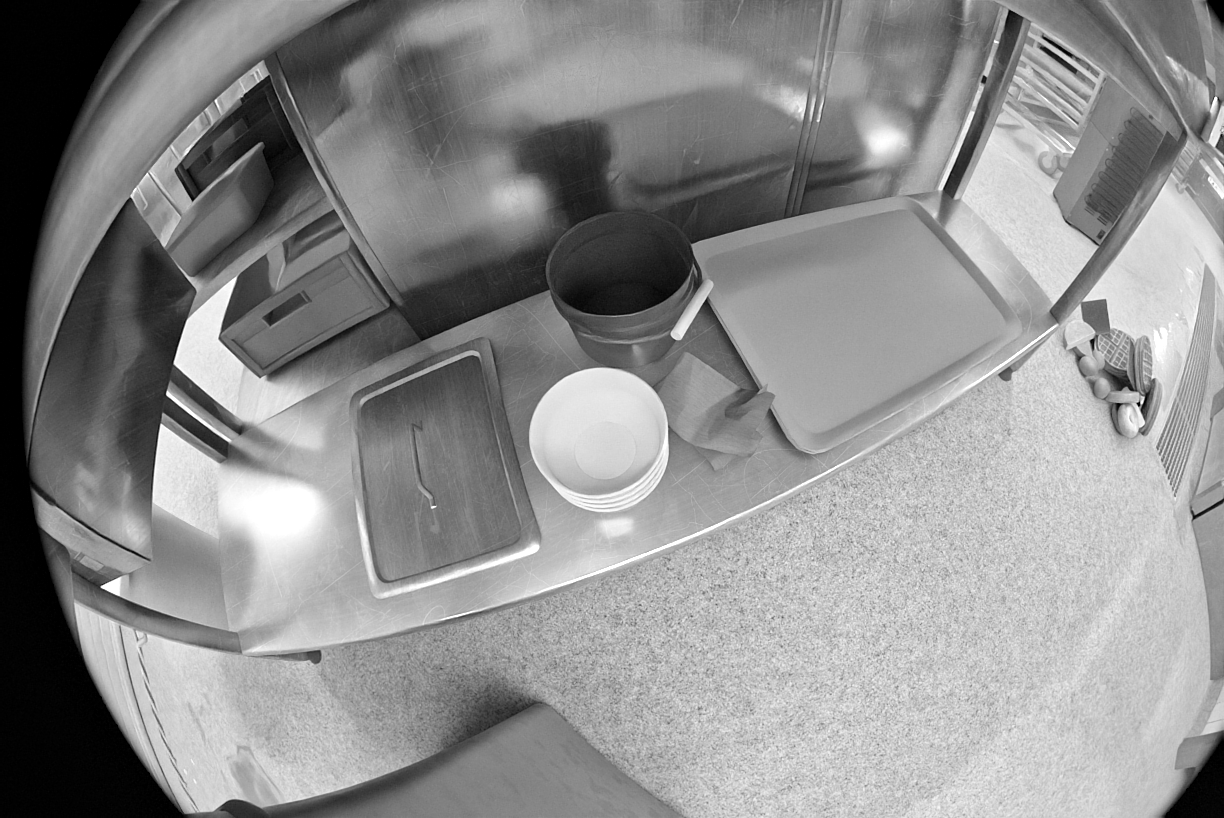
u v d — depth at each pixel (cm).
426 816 15.1
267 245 37.2
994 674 53.2
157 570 27.4
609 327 48.9
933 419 80.8
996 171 135.7
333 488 49.2
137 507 12.4
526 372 58.6
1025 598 60.0
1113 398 77.1
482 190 50.6
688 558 69.2
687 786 48.6
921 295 64.6
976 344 60.0
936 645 58.5
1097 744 33.6
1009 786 37.3
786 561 68.5
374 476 50.4
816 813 43.8
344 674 53.0
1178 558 52.6
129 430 13.4
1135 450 73.1
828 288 64.7
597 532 48.3
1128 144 73.9
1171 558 53.7
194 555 41.5
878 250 69.5
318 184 40.4
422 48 30.9
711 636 62.6
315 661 52.1
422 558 45.5
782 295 63.9
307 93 26.6
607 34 39.2
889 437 53.7
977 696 51.6
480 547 46.7
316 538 45.2
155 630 14.7
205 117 102.2
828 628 62.3
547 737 43.8
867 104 60.9
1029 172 141.4
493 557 45.7
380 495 49.1
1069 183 117.4
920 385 55.7
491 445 53.2
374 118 34.5
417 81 33.9
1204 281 131.1
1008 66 48.4
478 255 59.1
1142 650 43.2
